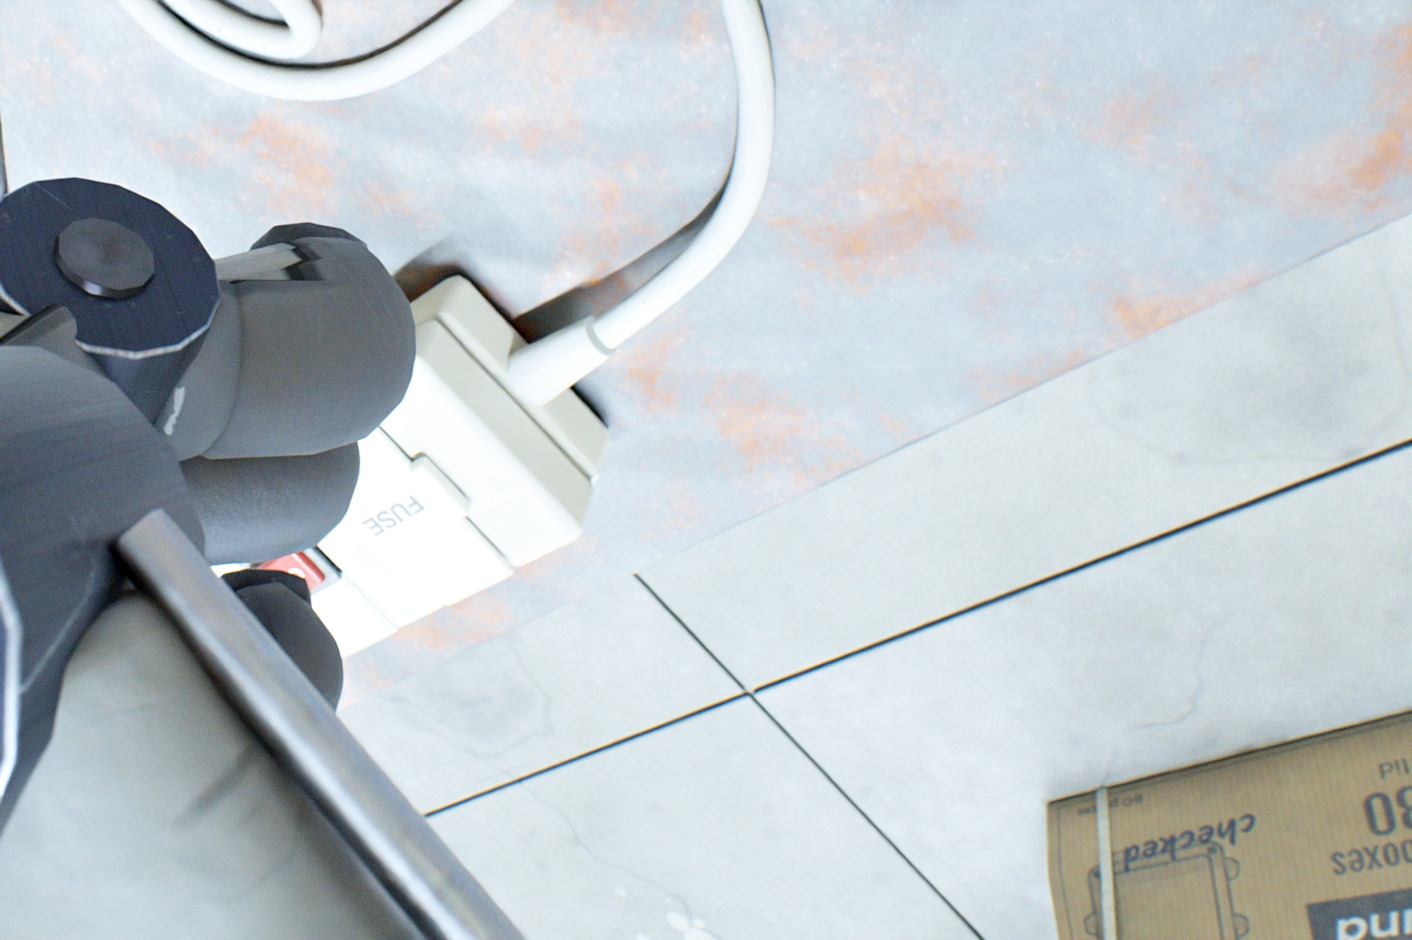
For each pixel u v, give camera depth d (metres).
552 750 1.672
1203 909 1.248
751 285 0.334
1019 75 0.291
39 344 0.080
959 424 1.299
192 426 0.089
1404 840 1.176
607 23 0.320
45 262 0.085
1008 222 0.305
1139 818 1.356
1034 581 1.342
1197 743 1.349
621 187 0.336
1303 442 1.189
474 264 0.361
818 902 1.619
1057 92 0.290
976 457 1.307
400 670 0.434
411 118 0.349
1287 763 1.296
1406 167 0.272
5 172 0.407
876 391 0.334
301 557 0.364
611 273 0.347
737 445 0.355
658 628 1.533
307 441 0.094
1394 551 1.200
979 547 1.346
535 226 0.349
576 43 0.325
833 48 0.303
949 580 1.373
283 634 0.114
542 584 0.398
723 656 1.517
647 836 1.676
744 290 0.336
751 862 1.631
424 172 0.355
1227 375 1.189
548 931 1.815
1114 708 1.366
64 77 0.384
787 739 1.535
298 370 0.091
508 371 0.348
